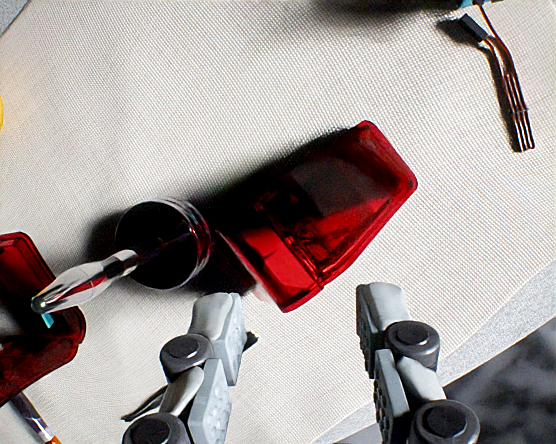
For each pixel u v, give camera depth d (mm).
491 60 181
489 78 183
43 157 250
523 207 190
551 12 167
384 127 200
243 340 120
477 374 284
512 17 174
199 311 113
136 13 218
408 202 204
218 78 215
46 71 239
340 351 227
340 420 234
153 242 208
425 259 207
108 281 165
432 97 190
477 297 203
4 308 284
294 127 210
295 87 206
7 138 255
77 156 243
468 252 201
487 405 286
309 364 233
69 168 247
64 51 233
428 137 195
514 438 285
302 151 212
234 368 107
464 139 192
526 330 202
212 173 225
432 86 190
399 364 85
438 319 210
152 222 214
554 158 182
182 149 226
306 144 211
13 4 237
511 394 280
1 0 239
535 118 181
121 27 221
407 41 189
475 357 210
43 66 238
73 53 232
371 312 104
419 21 186
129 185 237
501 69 178
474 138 190
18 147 254
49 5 230
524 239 192
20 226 265
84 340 269
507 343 206
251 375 243
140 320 255
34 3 232
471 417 69
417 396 78
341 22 195
